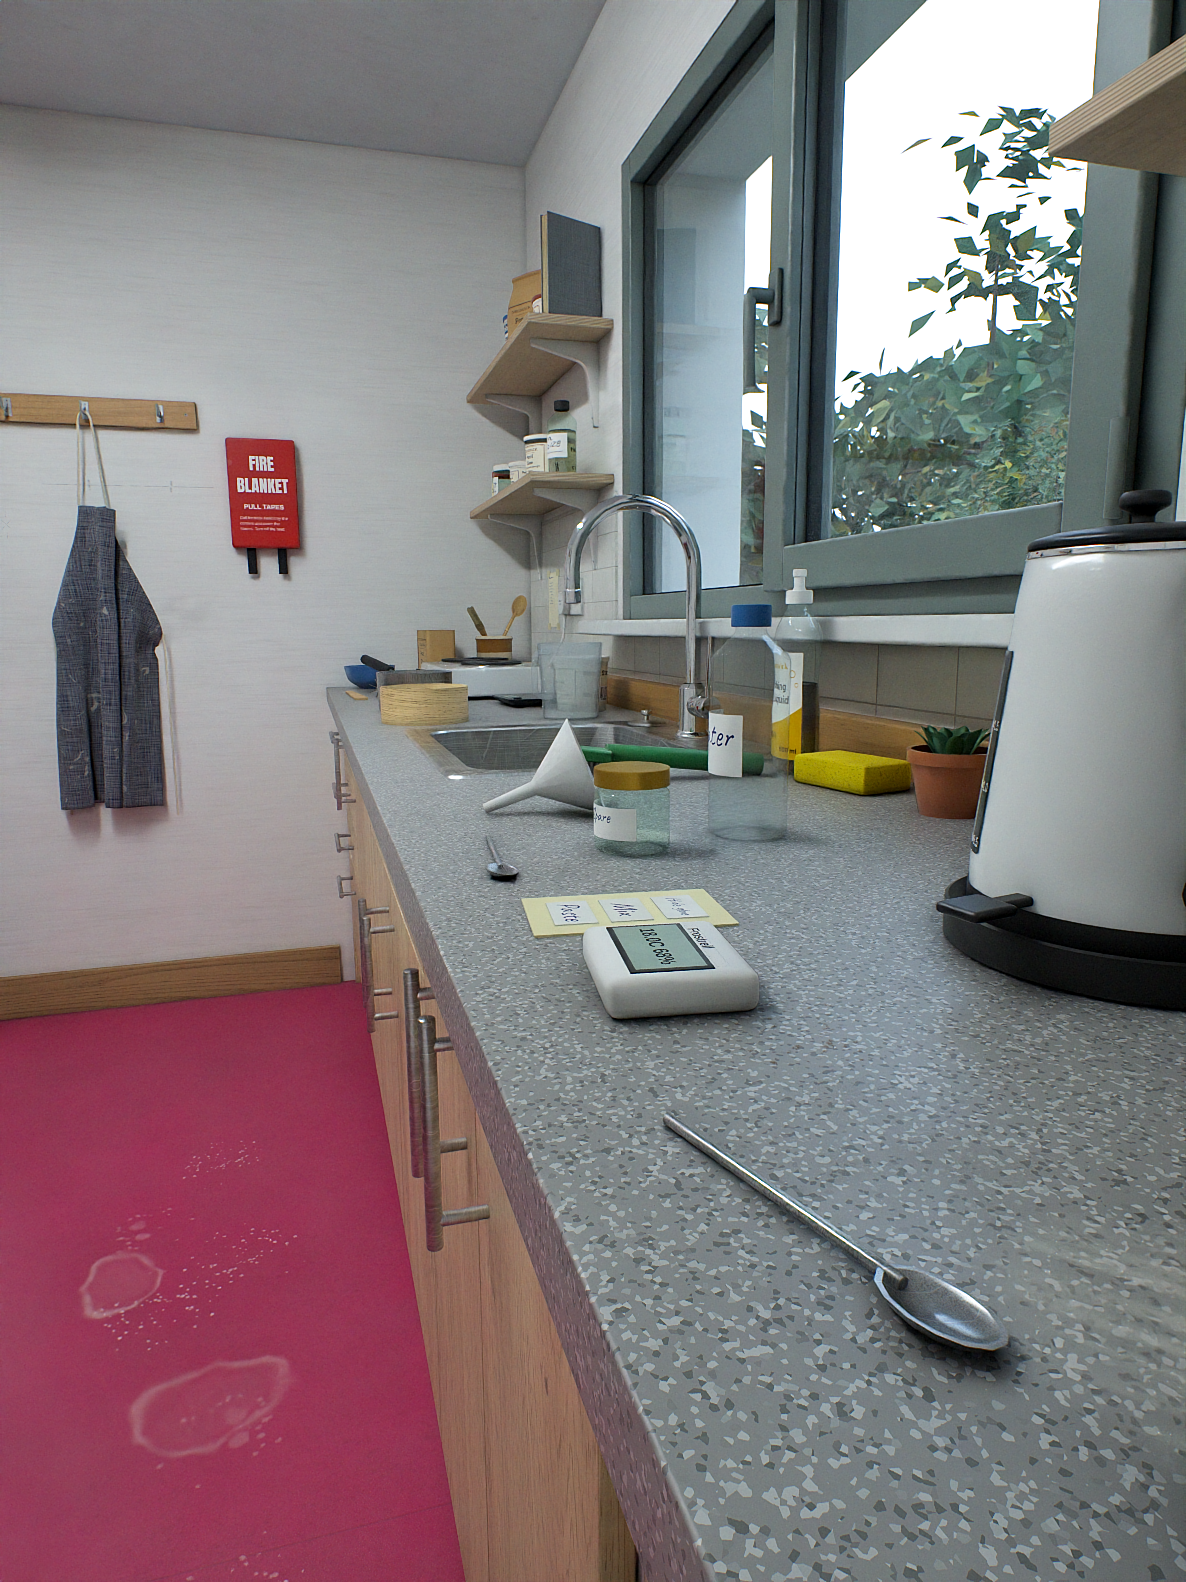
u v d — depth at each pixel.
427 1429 1.301
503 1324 0.637
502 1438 0.668
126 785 2.596
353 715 1.908
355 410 2.695
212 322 2.562
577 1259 0.272
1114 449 0.791
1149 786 0.443
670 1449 0.209
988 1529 0.190
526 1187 0.331
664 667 1.865
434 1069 0.639
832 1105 0.357
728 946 0.473
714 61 1.527
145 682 2.639
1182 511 0.768
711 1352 0.237
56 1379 1.394
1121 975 0.444
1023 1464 0.205
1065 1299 0.254
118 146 2.441
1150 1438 0.211
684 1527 0.194
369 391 2.697
